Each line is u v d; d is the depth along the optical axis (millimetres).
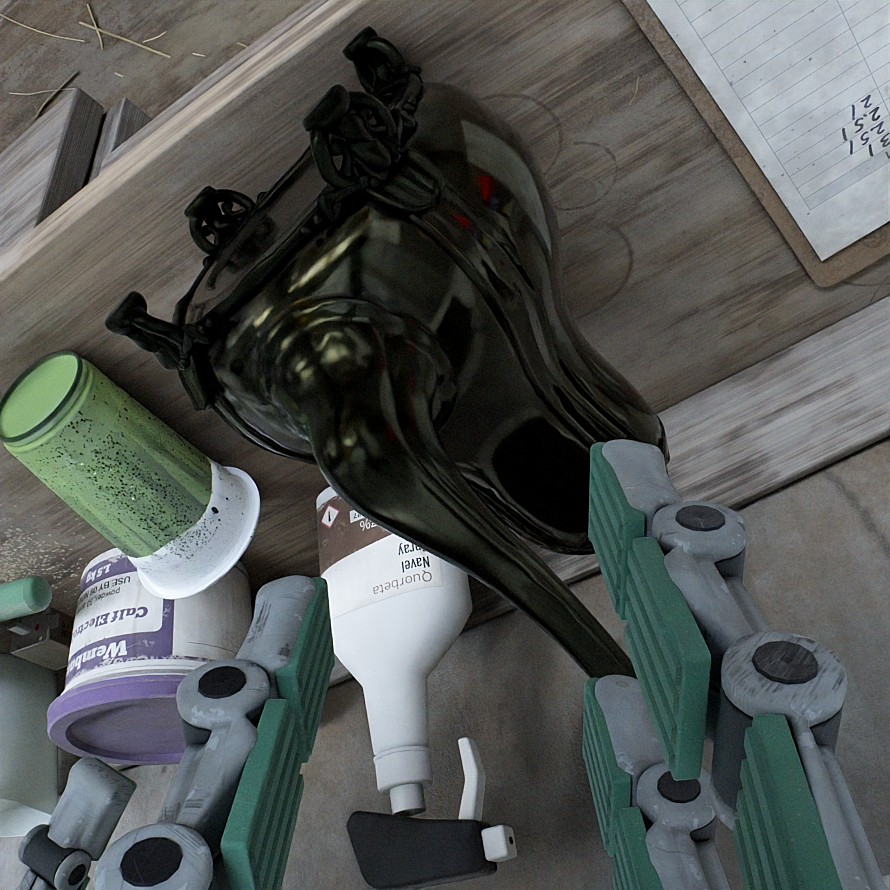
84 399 433
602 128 431
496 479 357
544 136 427
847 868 72
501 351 308
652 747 160
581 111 420
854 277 565
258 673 136
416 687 522
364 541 568
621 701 170
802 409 576
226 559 509
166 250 426
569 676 585
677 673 104
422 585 539
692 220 493
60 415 422
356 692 664
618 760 156
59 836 262
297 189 346
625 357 575
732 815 100
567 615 290
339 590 555
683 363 595
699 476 589
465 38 377
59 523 580
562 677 587
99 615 581
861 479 554
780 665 99
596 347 561
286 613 153
